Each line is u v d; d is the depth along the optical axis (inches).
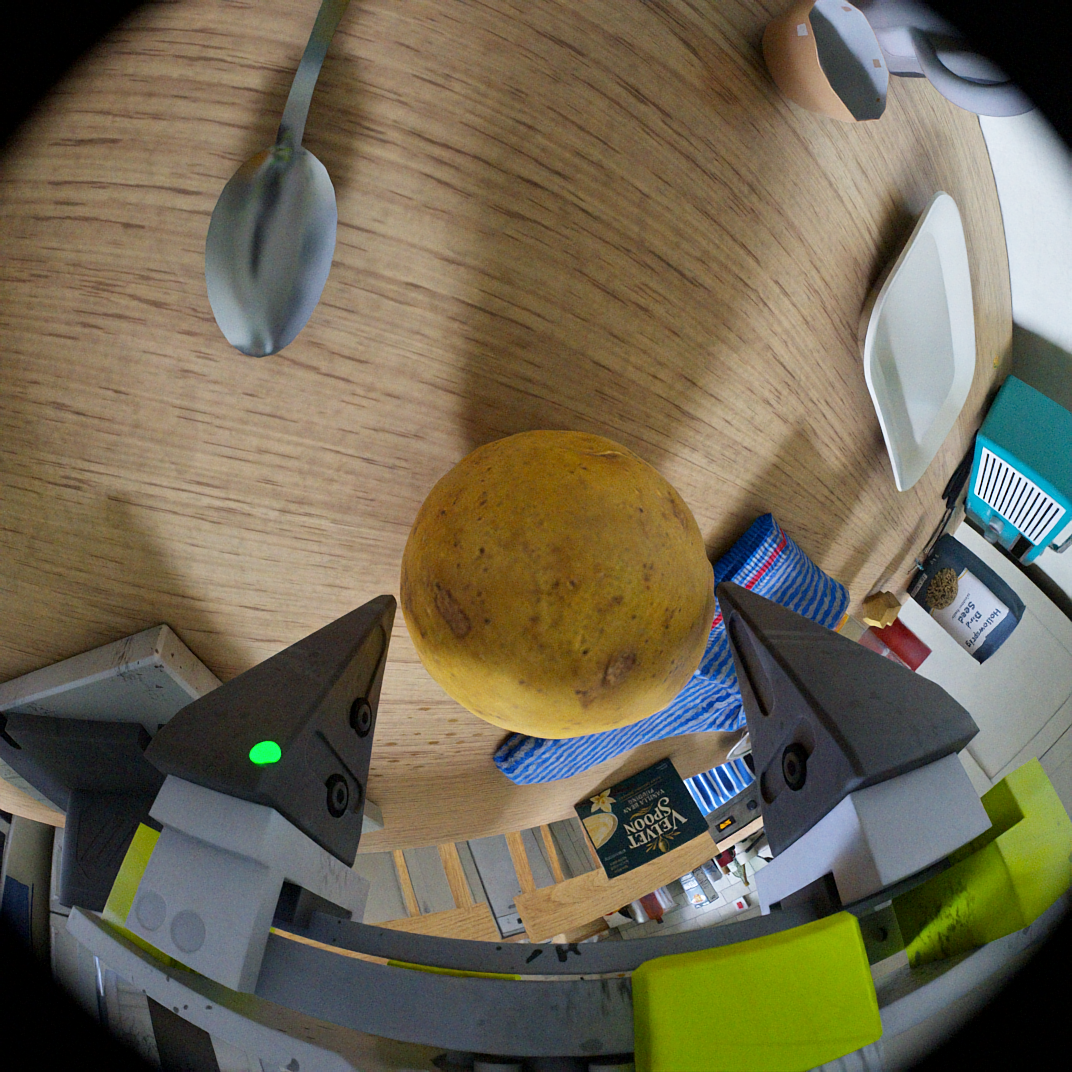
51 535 2.88
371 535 4.72
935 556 16.69
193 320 2.69
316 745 2.31
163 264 2.27
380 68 1.99
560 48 2.25
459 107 2.44
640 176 3.30
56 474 2.64
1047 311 6.42
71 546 3.09
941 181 4.04
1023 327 8.31
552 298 3.87
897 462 7.61
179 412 3.07
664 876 22.75
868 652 2.38
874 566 12.93
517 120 2.66
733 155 3.32
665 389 5.01
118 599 3.71
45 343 1.98
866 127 3.23
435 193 2.90
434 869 74.23
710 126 3.05
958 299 5.61
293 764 1.98
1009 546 13.31
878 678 2.10
